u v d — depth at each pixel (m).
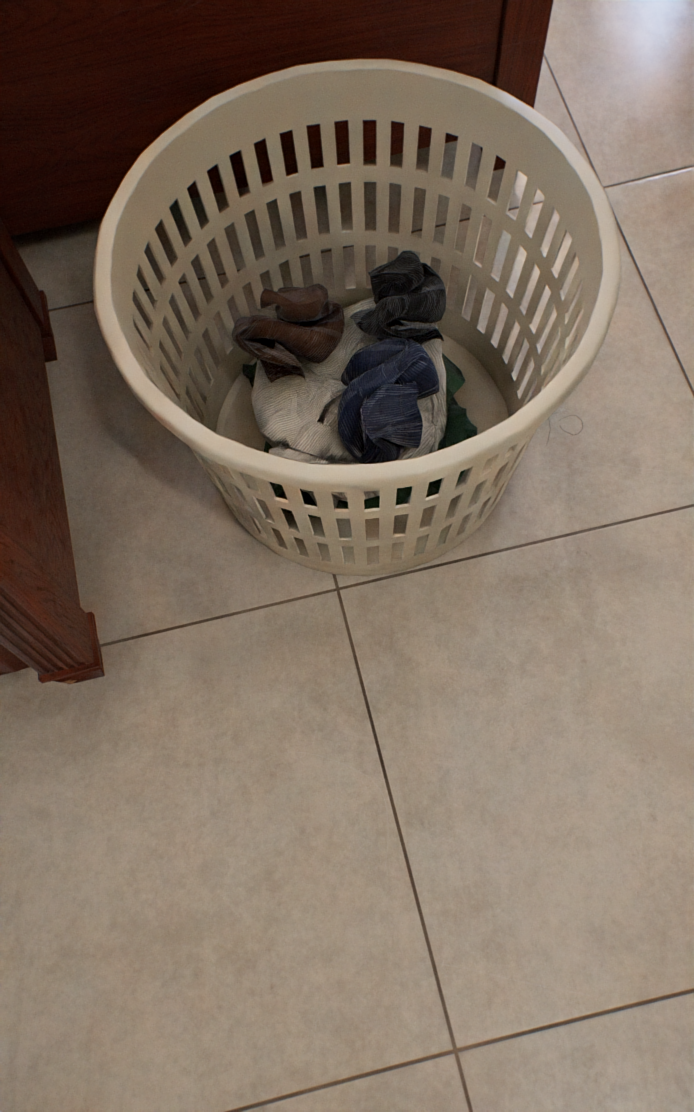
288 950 0.834
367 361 0.867
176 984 0.827
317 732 0.906
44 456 0.897
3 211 1.048
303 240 0.978
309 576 0.969
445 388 0.941
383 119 0.866
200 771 0.897
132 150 1.013
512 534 0.977
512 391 1.004
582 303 0.783
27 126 0.960
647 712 0.900
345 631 0.944
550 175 0.805
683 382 1.038
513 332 1.074
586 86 1.210
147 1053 0.808
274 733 0.908
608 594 0.947
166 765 0.901
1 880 0.868
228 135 0.843
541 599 0.948
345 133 1.058
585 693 0.909
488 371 1.046
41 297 1.035
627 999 0.808
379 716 0.909
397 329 0.898
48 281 1.130
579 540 0.971
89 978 0.833
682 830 0.858
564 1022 0.803
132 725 0.917
